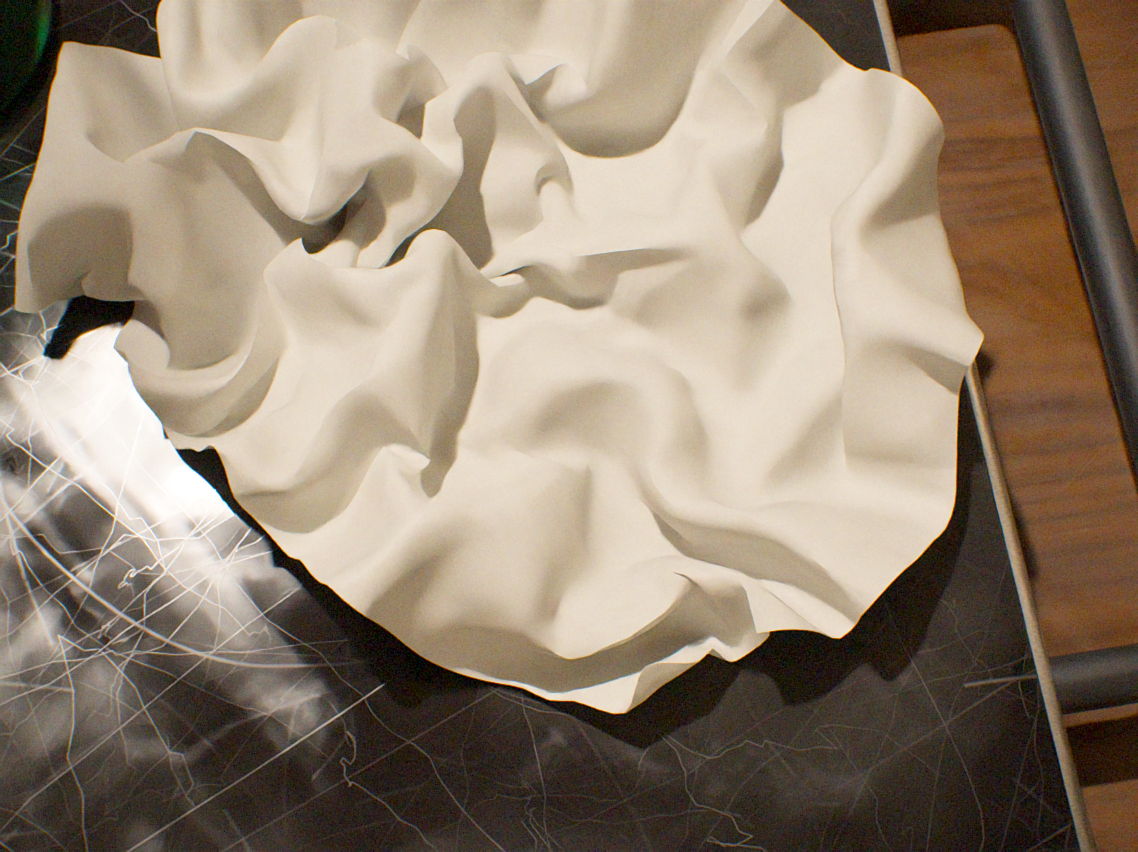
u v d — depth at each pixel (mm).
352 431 376
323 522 382
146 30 432
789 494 391
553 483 377
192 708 380
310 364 396
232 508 394
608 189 417
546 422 389
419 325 376
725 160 405
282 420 384
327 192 389
